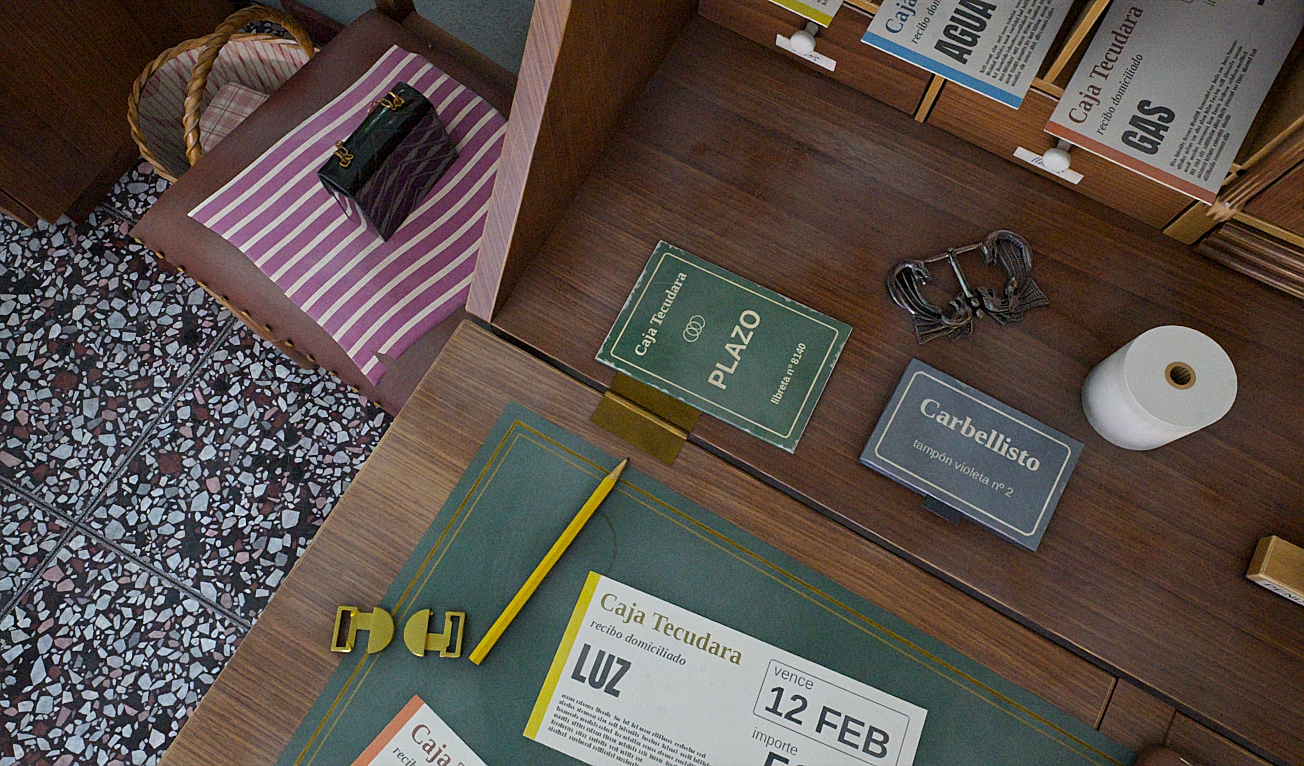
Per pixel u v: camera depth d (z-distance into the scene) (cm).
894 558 59.1
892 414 60.2
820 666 57.1
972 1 58.7
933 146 67.4
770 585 58.5
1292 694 57.0
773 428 61.0
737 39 70.0
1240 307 63.9
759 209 66.0
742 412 61.3
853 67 66.6
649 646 57.4
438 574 58.8
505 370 62.6
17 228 149.0
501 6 122.5
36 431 139.7
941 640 57.7
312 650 57.6
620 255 65.0
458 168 98.6
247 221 96.7
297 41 138.3
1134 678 57.4
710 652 57.3
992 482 59.0
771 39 68.5
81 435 139.5
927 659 57.3
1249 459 60.9
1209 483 60.5
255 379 142.0
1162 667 57.3
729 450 61.0
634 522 59.6
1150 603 58.4
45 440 139.3
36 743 127.7
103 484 137.5
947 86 63.5
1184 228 64.0
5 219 149.4
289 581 58.7
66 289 146.1
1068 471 59.2
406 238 96.2
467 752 55.8
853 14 62.2
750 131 67.8
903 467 59.2
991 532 59.5
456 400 62.0
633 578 58.7
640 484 60.3
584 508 59.2
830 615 58.0
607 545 59.2
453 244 96.1
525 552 59.1
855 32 63.5
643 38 63.2
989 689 56.8
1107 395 58.6
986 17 58.4
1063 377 62.5
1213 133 56.7
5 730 128.2
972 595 60.1
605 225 65.7
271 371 142.3
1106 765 55.7
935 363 62.7
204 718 56.5
